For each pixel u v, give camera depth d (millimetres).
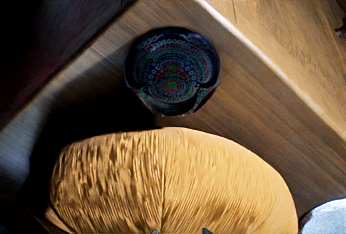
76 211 412
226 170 416
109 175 406
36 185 432
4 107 597
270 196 430
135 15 392
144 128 433
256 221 424
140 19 394
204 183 407
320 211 536
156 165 406
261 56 417
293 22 647
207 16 392
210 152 419
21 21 808
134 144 417
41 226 442
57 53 552
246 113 456
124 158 409
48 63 557
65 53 504
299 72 537
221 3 470
